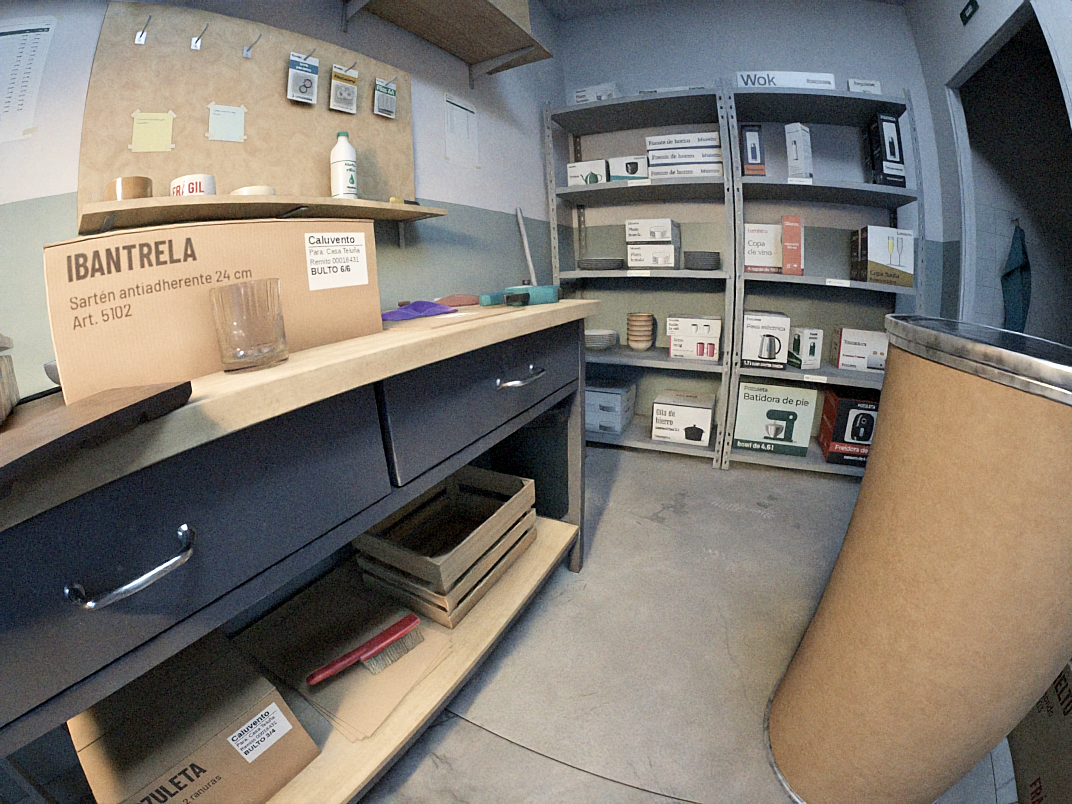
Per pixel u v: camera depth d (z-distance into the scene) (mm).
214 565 323
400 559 871
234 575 342
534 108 1831
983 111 919
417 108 1172
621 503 1731
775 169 1729
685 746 681
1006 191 1012
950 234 1257
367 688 685
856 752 384
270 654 738
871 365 1601
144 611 251
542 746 730
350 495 480
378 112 1004
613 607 1153
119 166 477
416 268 1308
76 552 201
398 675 724
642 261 1969
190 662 476
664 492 1787
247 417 318
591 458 2184
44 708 133
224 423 298
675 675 882
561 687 890
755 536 1395
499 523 1004
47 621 163
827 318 1829
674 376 2361
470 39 1137
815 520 1421
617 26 1815
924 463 367
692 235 2070
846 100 1163
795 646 880
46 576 172
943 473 333
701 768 618
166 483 282
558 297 1013
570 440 1186
